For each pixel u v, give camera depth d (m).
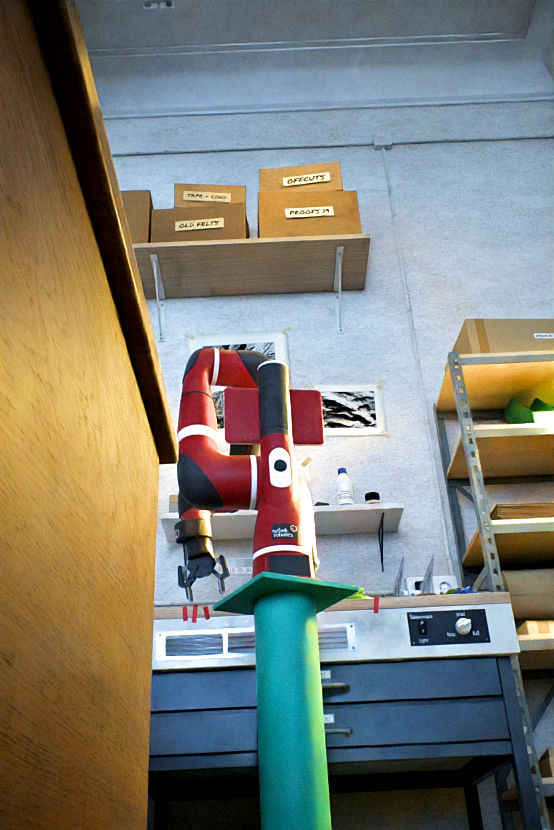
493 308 3.508
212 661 2.030
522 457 2.935
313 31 4.055
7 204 0.435
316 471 3.121
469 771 2.453
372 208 3.820
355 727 1.966
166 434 0.976
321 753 1.630
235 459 2.024
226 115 4.169
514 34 4.102
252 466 2.009
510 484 3.080
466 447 2.710
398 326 3.467
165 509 3.050
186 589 2.289
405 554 2.944
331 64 4.173
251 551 2.959
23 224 0.464
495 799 2.530
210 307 3.535
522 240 3.703
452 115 4.141
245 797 2.468
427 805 2.524
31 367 0.467
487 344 2.936
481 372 2.983
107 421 0.684
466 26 4.067
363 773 2.436
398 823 2.500
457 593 2.154
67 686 0.516
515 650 2.032
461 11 3.997
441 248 3.687
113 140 4.087
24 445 0.447
